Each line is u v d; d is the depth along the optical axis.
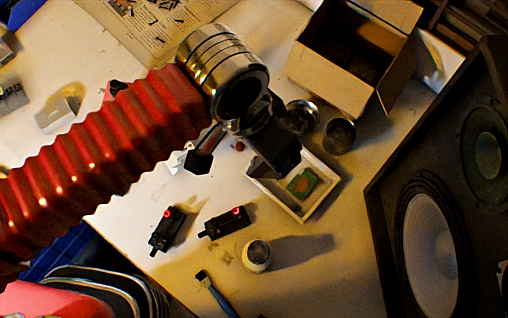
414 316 0.851
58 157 0.421
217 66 0.434
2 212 0.403
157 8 1.290
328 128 1.153
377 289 1.047
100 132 0.422
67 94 1.187
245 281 1.040
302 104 1.190
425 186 0.757
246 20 1.296
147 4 1.294
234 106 0.461
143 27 1.264
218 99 0.438
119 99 0.437
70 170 0.412
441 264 0.785
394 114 1.211
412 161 0.825
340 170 1.147
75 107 1.174
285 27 1.293
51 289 1.009
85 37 1.253
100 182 0.428
